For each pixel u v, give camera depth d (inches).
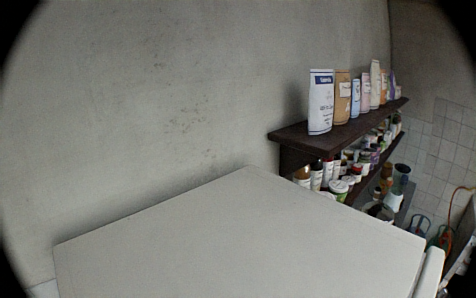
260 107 27.69
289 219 17.90
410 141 70.97
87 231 17.11
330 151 23.72
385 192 67.70
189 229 17.21
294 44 28.62
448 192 60.09
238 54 23.18
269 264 13.77
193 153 23.19
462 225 51.05
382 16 54.15
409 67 62.31
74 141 14.80
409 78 63.93
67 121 13.96
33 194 12.78
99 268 12.63
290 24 27.00
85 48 13.14
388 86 50.82
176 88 19.83
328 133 28.82
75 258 13.00
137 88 17.37
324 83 26.47
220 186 23.04
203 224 17.77
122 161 18.27
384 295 9.81
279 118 30.68
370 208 51.49
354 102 35.05
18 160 11.32
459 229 53.13
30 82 10.67
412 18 52.67
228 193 21.83
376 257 12.84
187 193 21.99
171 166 21.86
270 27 24.91
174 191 22.87
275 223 17.57
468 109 46.52
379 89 42.46
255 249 15.12
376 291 10.28
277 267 13.48
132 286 11.72
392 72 52.89
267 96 27.96
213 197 21.28
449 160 58.04
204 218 18.47
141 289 11.61
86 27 12.48
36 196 13.01
